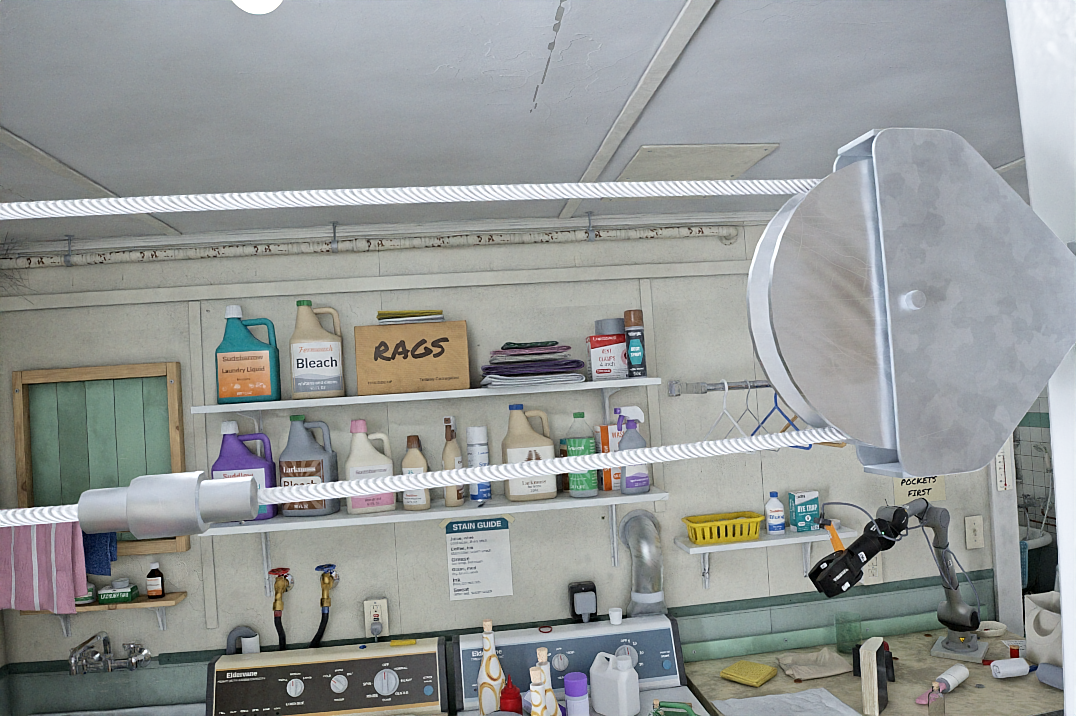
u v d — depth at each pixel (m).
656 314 2.351
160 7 0.931
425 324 2.044
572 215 2.296
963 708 1.823
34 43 0.988
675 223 2.371
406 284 2.253
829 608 2.377
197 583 2.158
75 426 2.130
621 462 0.281
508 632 2.151
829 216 0.292
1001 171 1.997
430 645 2.080
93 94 1.172
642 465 2.120
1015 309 0.300
